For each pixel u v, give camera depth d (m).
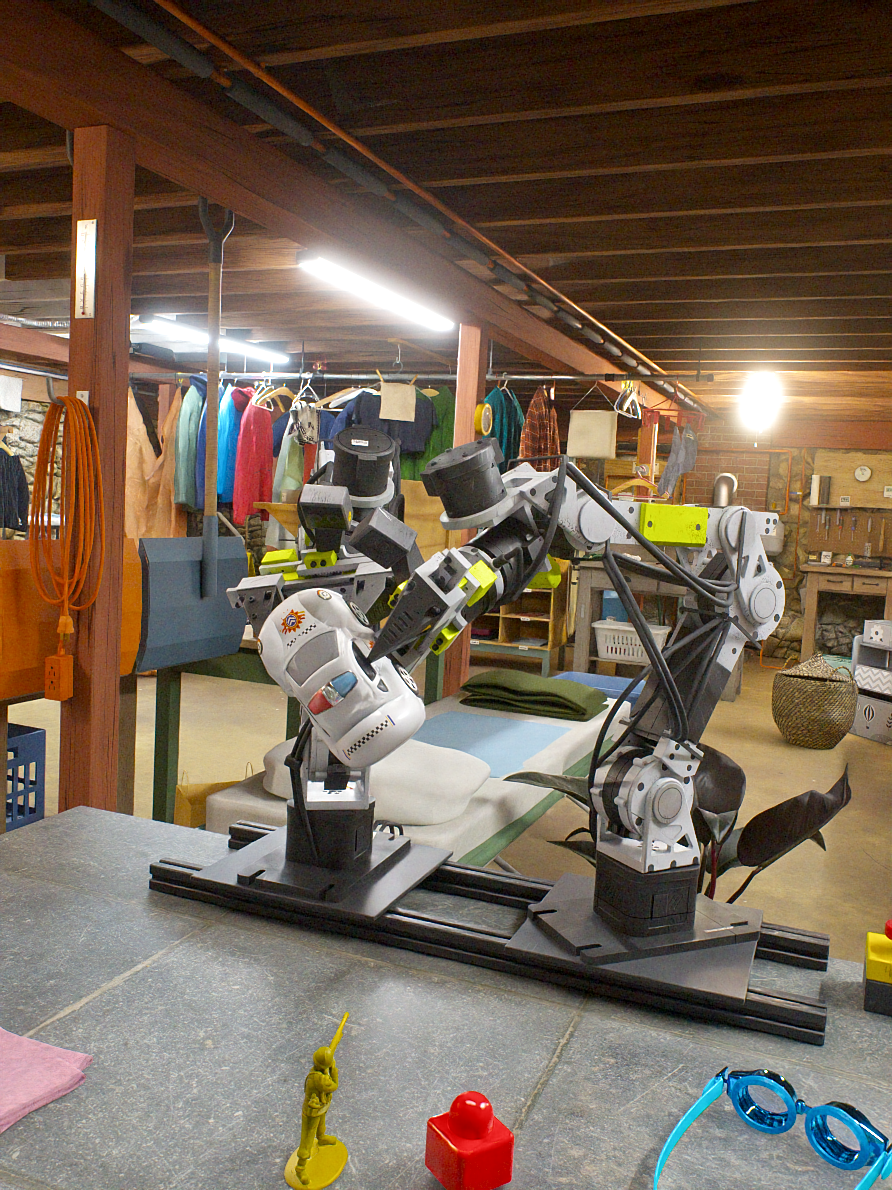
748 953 1.002
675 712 0.857
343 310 4.744
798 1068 0.862
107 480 2.137
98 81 1.980
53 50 1.869
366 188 2.855
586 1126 0.764
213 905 1.134
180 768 4.324
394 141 2.800
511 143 2.671
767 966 1.057
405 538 0.843
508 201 3.102
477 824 2.281
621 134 2.557
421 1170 0.703
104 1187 0.668
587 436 5.336
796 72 2.016
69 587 2.156
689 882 1.018
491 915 1.150
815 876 3.434
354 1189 0.680
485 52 2.265
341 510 0.930
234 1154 0.709
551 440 5.520
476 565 0.812
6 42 1.770
